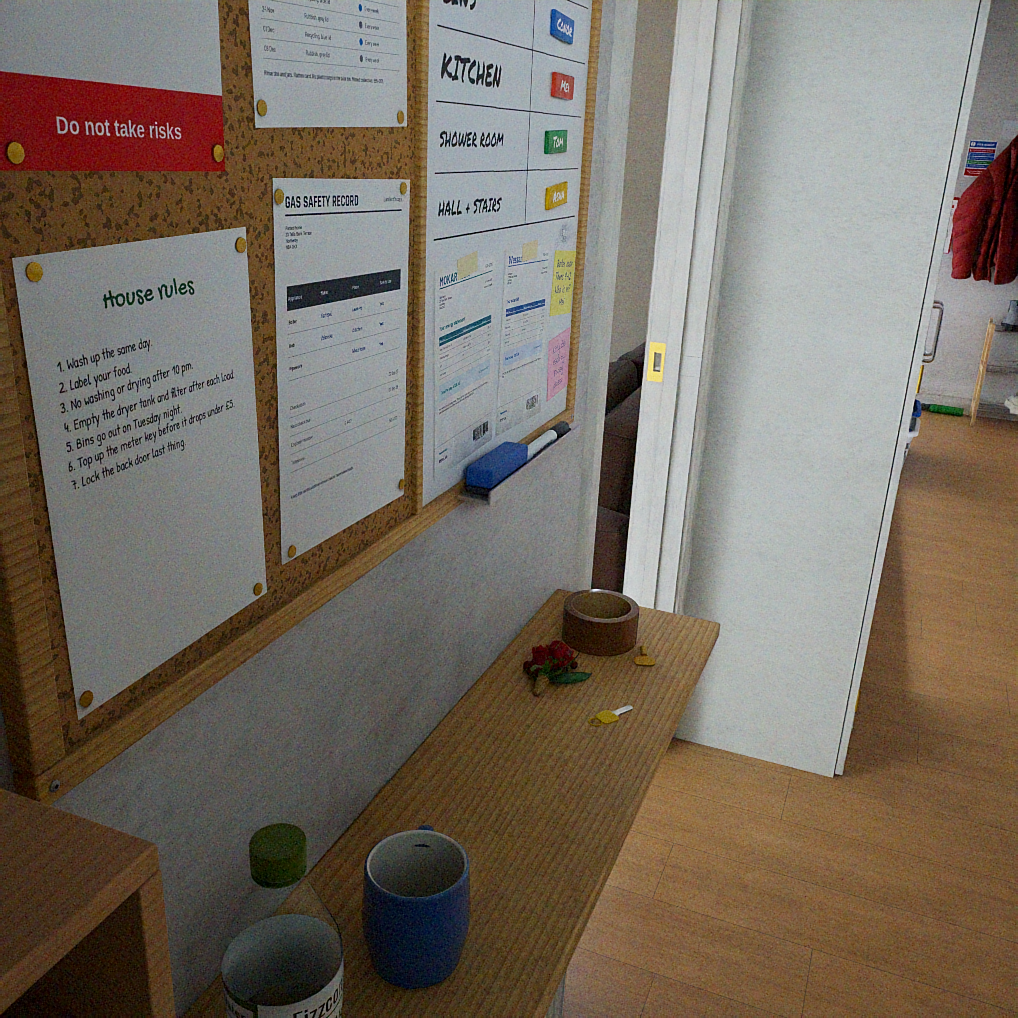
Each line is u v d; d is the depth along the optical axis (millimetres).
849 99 2021
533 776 1018
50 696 529
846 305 2145
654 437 2288
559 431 1186
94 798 601
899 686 2950
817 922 2036
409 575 966
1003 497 4630
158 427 579
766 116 2089
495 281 1006
